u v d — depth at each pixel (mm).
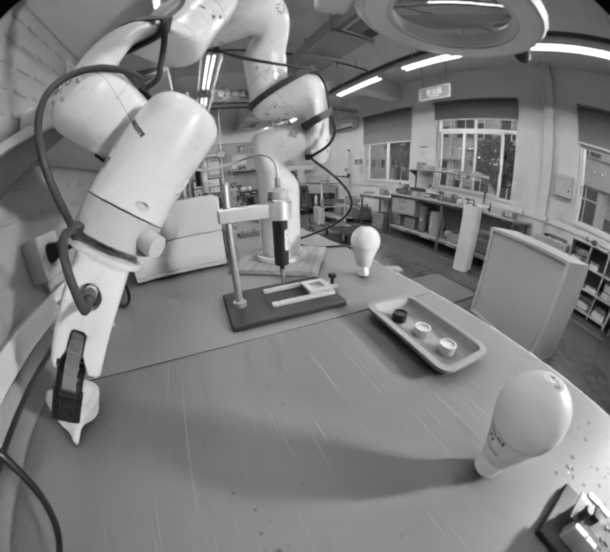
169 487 155
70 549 79
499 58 1440
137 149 124
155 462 172
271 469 178
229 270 540
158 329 355
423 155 3780
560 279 989
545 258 1088
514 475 143
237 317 363
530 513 108
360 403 236
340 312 389
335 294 422
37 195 236
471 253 2661
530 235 2494
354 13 931
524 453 102
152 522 126
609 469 96
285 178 476
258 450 193
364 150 5216
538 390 102
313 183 6921
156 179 143
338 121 5357
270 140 425
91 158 347
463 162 3158
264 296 420
